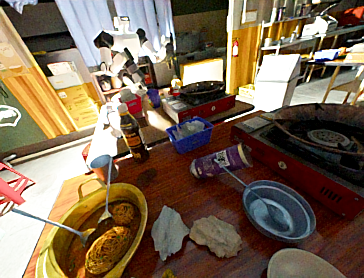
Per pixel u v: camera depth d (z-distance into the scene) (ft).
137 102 2.624
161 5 6.657
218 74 9.602
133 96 2.658
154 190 1.468
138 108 2.698
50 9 9.714
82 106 7.277
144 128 2.593
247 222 1.075
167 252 0.956
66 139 7.457
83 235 1.087
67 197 1.585
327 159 1.024
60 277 0.869
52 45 12.498
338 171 0.981
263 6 8.007
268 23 8.052
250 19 7.915
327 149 0.959
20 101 5.993
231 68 9.032
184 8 14.842
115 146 2.223
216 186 1.386
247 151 1.255
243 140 1.642
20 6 5.023
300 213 0.972
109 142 2.366
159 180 1.571
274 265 0.791
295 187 1.244
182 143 1.751
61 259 0.971
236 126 1.696
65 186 1.740
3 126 6.219
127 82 5.088
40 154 7.243
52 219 1.379
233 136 1.793
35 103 6.299
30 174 6.200
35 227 3.988
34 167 6.622
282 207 1.100
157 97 3.249
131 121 1.569
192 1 14.817
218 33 17.322
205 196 1.315
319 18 8.662
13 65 5.427
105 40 3.858
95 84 8.559
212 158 1.286
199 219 1.100
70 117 7.093
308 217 0.916
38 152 7.181
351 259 0.824
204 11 15.657
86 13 5.842
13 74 5.540
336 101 7.131
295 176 1.190
